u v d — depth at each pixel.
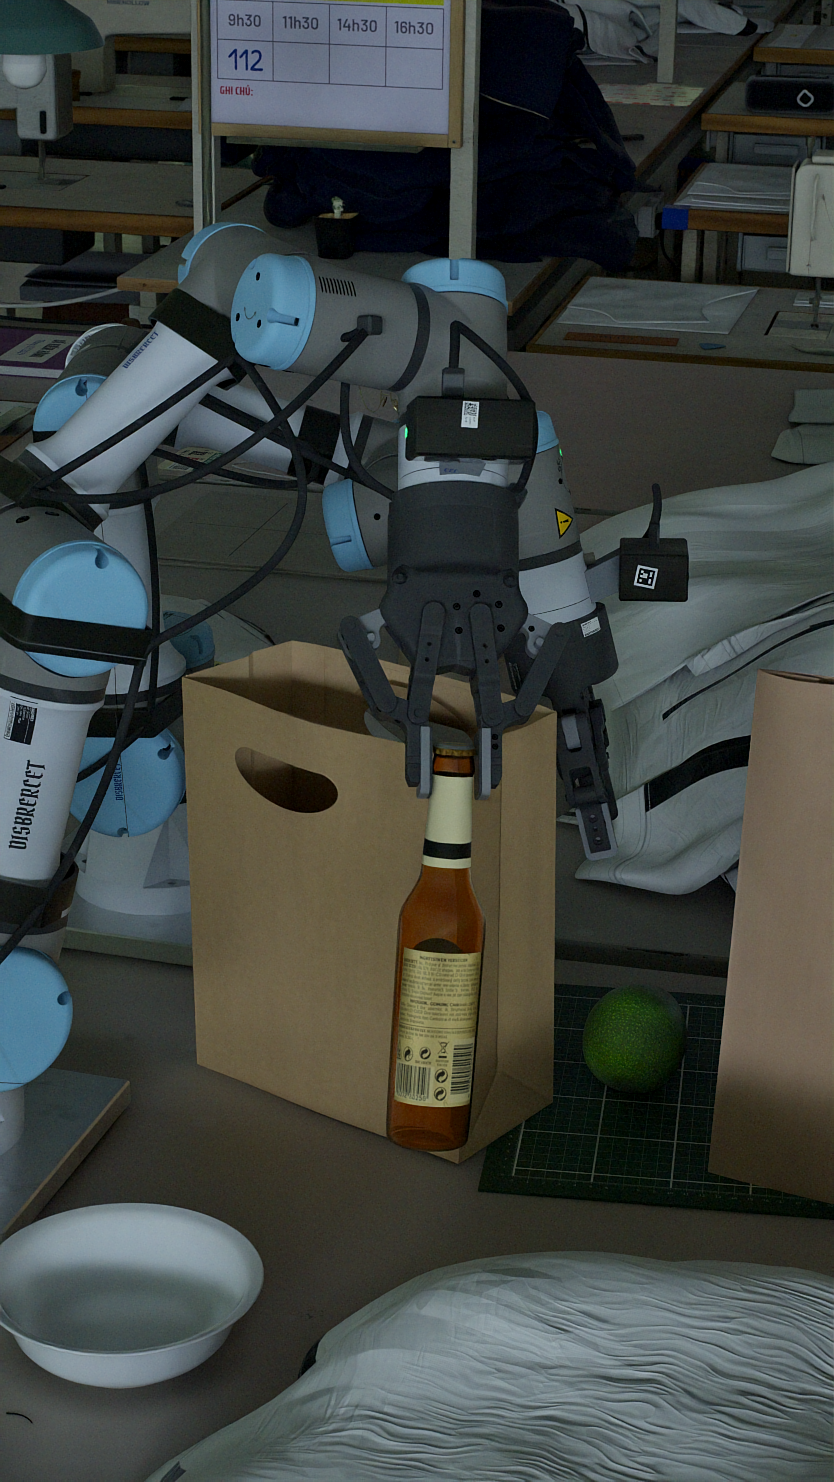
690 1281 1.409
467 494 1.595
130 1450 1.533
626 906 2.200
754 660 2.249
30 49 3.578
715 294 4.847
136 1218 1.676
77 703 1.592
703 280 6.068
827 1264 1.719
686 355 4.452
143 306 4.962
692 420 3.573
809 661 2.209
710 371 3.814
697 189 5.784
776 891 1.749
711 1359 1.364
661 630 2.336
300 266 1.577
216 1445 1.399
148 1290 1.663
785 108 6.730
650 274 7.394
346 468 1.849
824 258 4.572
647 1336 1.378
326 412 2.012
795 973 1.756
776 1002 1.768
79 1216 1.671
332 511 1.907
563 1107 1.893
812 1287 1.419
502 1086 1.849
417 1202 1.780
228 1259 1.645
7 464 1.664
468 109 4.824
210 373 1.627
